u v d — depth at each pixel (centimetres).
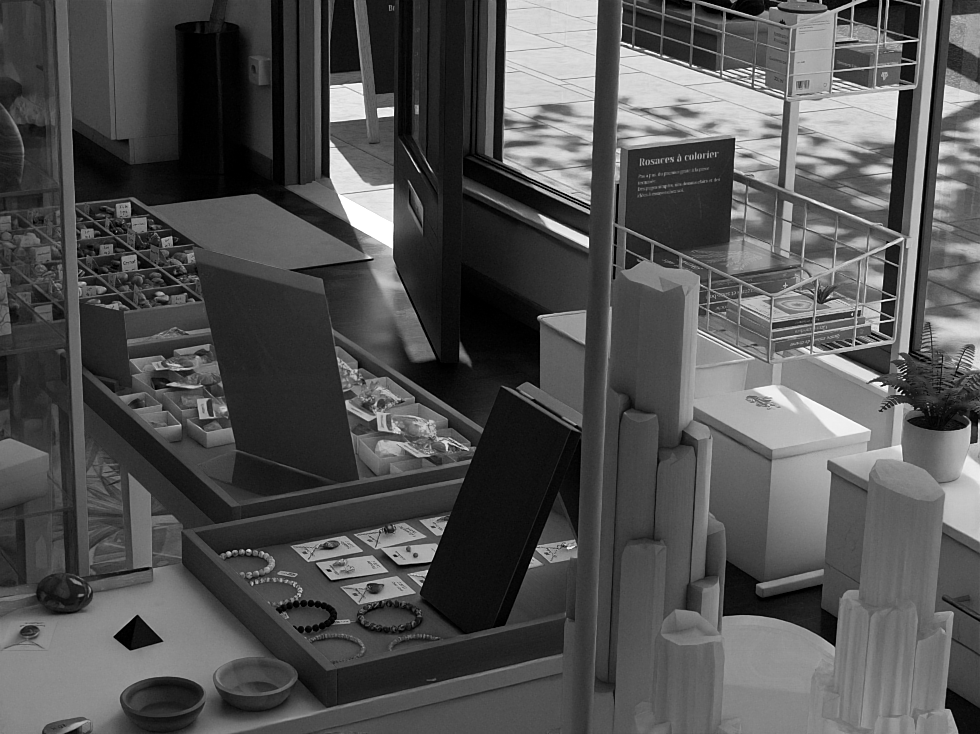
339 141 790.3
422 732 228.3
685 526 130.9
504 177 604.3
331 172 747.5
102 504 470.6
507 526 234.3
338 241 666.1
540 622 231.8
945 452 406.6
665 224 460.2
